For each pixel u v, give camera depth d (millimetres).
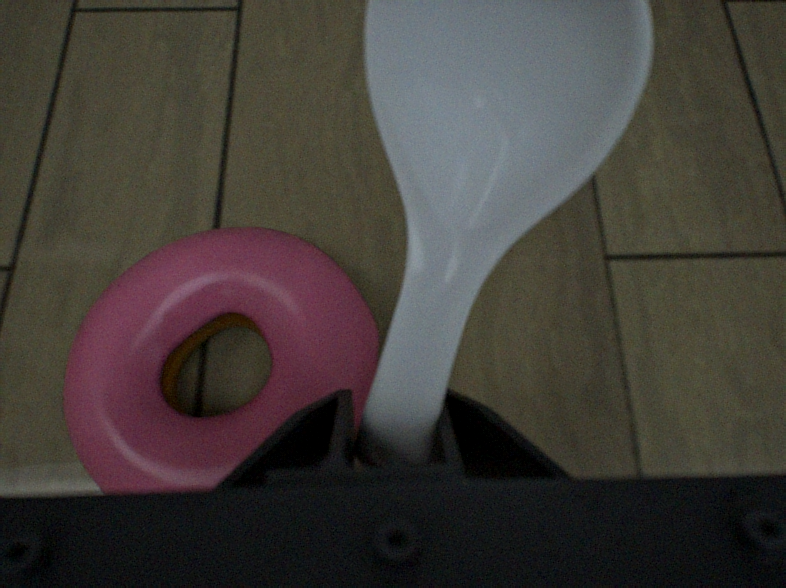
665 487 71
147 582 62
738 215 230
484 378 206
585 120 96
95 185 235
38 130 244
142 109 248
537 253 224
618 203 232
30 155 240
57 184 235
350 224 228
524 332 213
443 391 121
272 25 265
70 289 218
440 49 103
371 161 239
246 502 70
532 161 104
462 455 140
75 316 215
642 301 217
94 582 62
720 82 254
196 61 258
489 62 104
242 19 266
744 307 216
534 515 69
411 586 62
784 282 220
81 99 250
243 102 250
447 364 119
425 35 102
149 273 187
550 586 62
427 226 114
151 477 166
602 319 214
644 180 236
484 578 62
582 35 92
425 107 108
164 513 69
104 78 254
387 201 232
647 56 85
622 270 221
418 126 109
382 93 105
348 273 221
